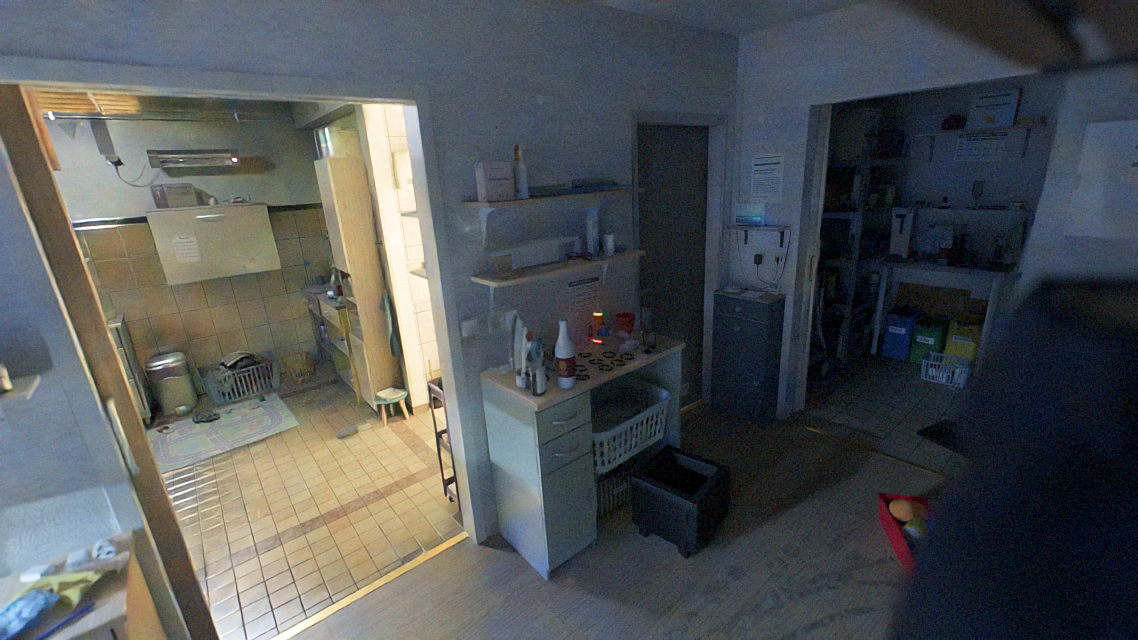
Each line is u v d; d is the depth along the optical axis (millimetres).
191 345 4118
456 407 2118
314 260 4612
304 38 1500
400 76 1704
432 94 1789
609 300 2617
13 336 1221
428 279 2030
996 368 255
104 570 1266
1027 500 208
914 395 3517
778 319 3045
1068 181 1997
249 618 1994
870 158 3522
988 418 240
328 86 1556
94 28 1211
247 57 1418
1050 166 2027
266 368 4339
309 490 2815
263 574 2220
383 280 3458
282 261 4440
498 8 1892
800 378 3295
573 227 2354
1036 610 193
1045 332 232
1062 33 330
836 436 3051
